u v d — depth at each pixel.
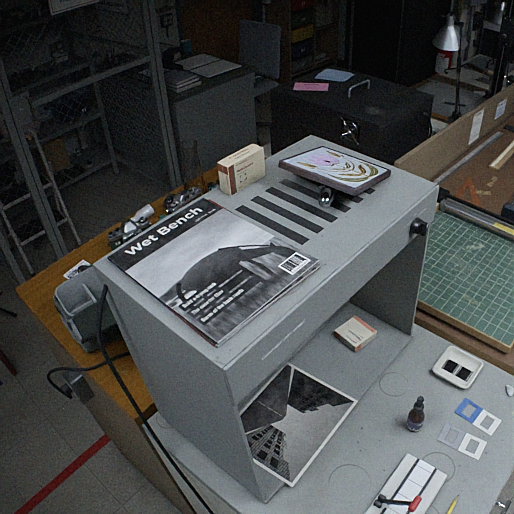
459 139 1.920
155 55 2.397
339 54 5.136
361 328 1.235
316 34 5.110
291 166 0.859
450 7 4.138
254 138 3.408
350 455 1.013
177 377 0.757
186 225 0.792
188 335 0.637
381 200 0.901
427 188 0.944
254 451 0.985
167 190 2.946
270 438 1.012
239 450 0.781
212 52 4.199
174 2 3.513
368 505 0.932
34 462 1.733
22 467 1.705
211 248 0.754
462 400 1.137
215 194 0.882
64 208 2.580
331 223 0.839
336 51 5.099
